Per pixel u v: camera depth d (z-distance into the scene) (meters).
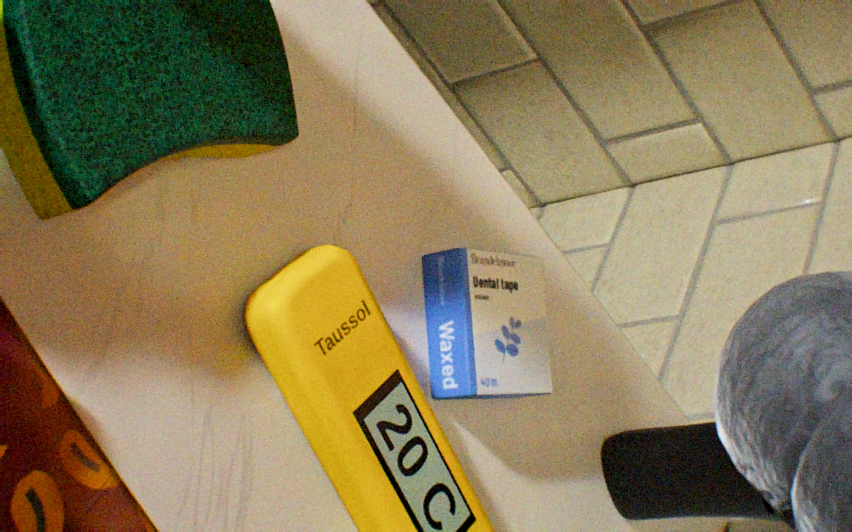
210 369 0.378
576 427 0.505
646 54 0.775
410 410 0.409
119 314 0.357
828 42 0.712
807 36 0.715
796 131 0.771
